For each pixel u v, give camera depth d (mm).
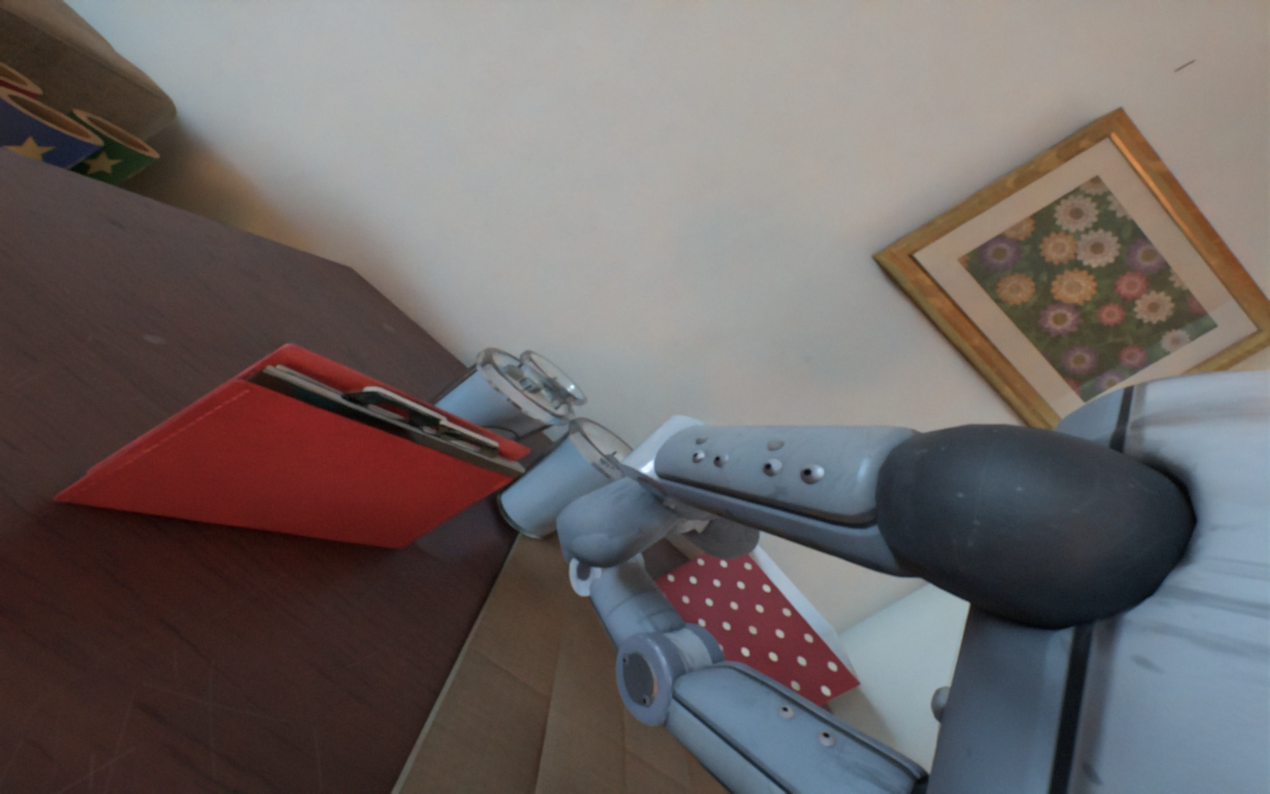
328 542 150
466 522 222
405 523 160
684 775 185
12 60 284
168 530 116
